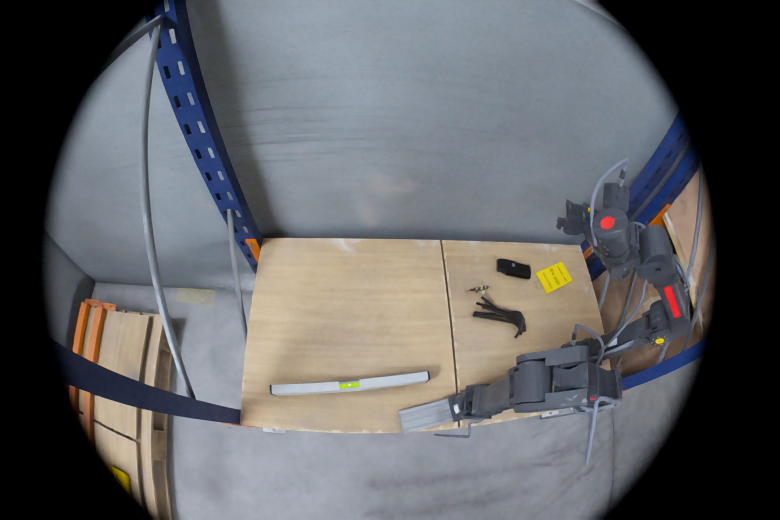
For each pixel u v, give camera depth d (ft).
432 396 2.503
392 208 3.011
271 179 2.601
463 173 2.591
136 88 1.533
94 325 3.338
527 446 3.653
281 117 2.043
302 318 2.782
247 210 2.708
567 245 3.359
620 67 1.421
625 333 1.801
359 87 1.869
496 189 2.758
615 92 1.636
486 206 2.980
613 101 1.717
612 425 3.697
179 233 3.224
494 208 3.005
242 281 4.345
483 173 2.582
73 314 3.615
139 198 2.612
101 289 4.364
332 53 1.631
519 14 1.304
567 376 1.231
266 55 1.588
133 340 3.468
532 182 2.649
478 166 2.511
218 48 1.468
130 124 1.804
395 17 1.421
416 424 2.320
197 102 1.577
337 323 2.780
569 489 3.220
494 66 1.680
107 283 4.441
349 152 2.383
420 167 2.538
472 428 3.811
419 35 1.527
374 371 2.589
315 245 3.160
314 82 1.813
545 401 1.185
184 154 2.222
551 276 3.124
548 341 2.771
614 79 1.536
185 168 2.364
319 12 1.369
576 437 3.664
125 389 0.960
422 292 2.973
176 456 3.237
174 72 1.338
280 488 3.261
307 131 2.177
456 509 3.214
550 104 1.884
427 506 3.246
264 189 2.706
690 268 1.642
